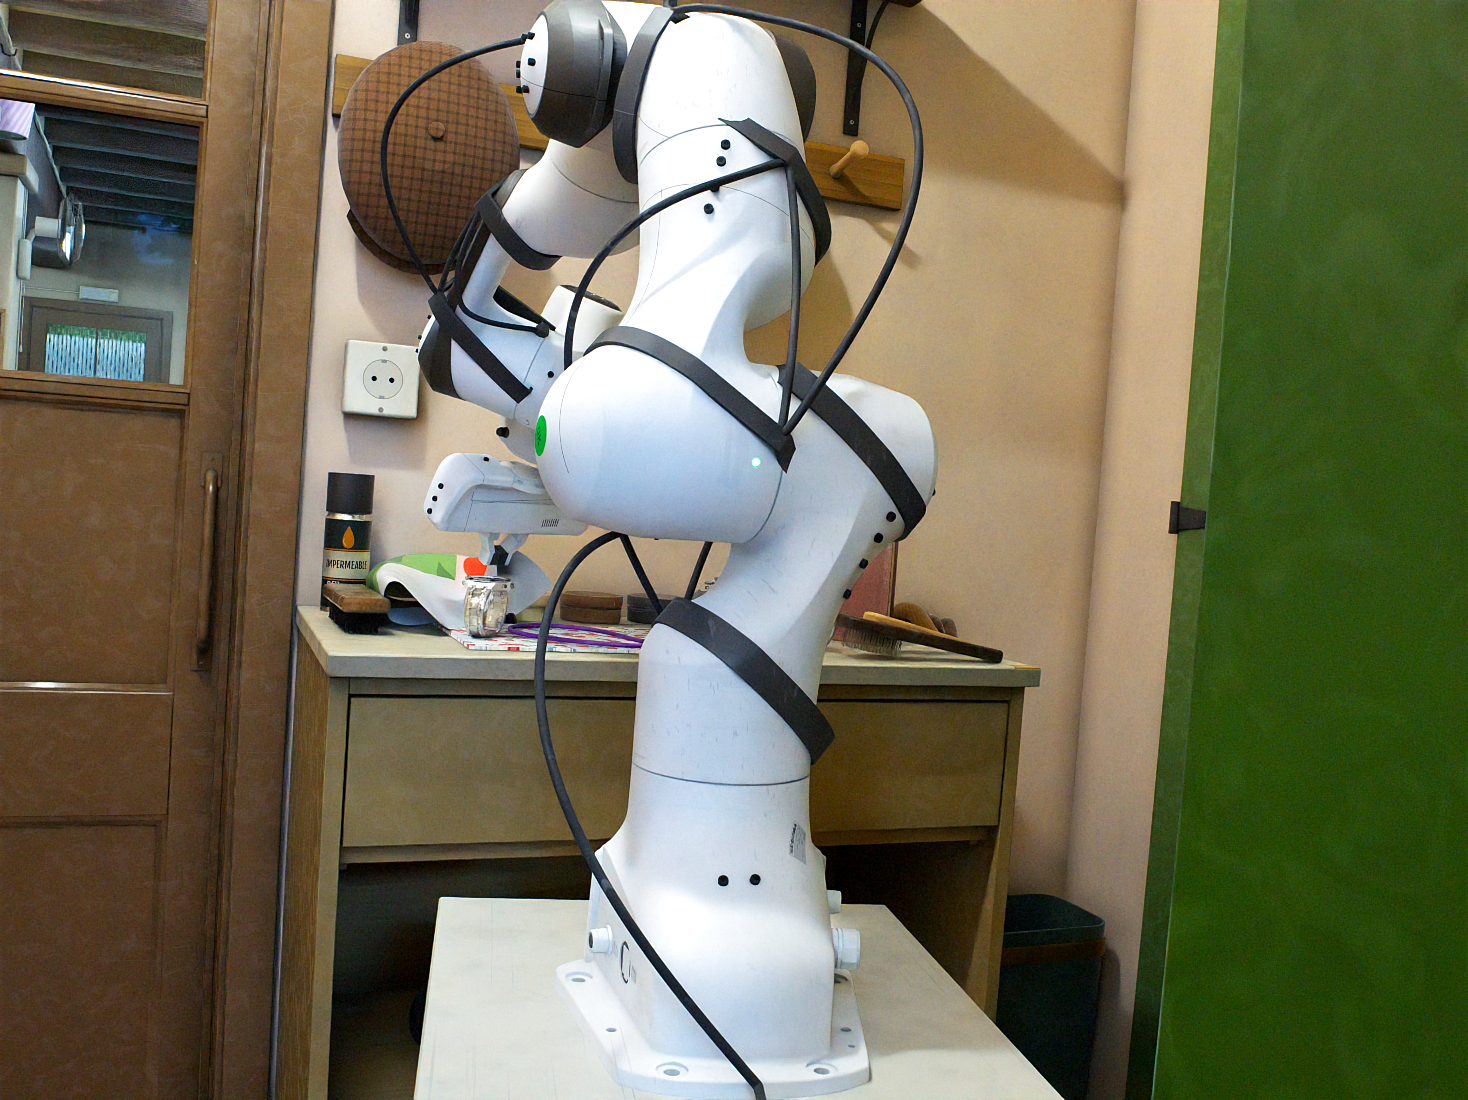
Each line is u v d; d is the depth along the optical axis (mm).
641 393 726
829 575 770
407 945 1599
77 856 1661
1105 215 1927
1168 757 1749
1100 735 1922
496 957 838
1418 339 262
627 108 854
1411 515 262
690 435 728
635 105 851
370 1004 1546
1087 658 1960
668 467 726
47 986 1656
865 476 775
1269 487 298
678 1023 683
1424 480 260
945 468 1851
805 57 955
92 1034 1680
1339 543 279
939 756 1427
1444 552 254
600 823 1284
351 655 1163
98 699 1651
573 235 1097
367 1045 1433
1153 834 1768
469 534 1602
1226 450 311
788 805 771
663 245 793
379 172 1433
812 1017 697
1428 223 261
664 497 734
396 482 1564
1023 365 1889
